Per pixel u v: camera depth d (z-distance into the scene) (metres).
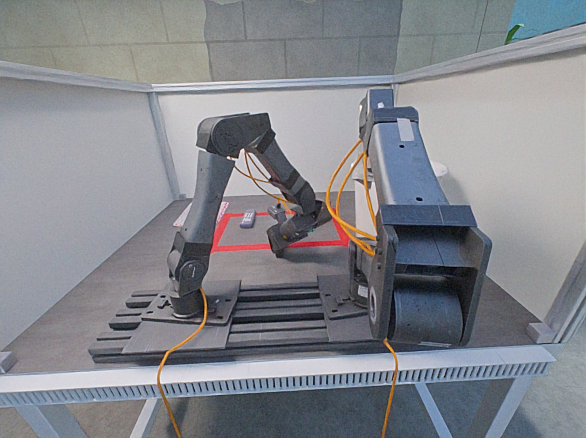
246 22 1.236
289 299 0.592
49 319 0.583
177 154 1.243
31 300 0.573
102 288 0.678
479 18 1.276
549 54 0.487
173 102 1.146
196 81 1.330
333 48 1.299
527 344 0.480
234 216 1.091
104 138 0.828
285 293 0.577
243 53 1.289
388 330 0.242
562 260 0.481
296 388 0.461
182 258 0.455
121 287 0.679
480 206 0.680
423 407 0.935
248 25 1.242
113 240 0.848
